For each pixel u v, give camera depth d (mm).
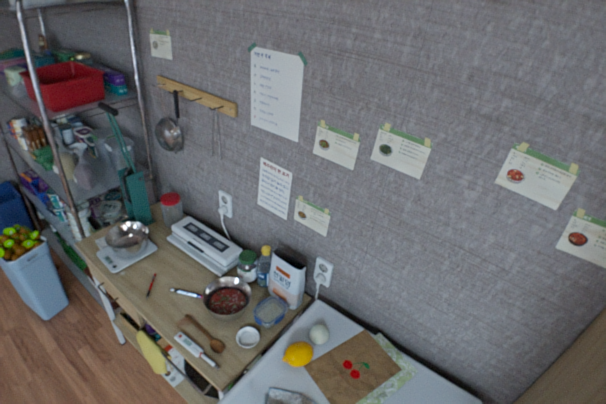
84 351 1863
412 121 840
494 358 979
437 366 1138
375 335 1172
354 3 798
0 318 1933
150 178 1750
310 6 870
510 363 950
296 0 886
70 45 1832
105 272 1363
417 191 913
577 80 592
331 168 1058
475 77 709
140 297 1284
